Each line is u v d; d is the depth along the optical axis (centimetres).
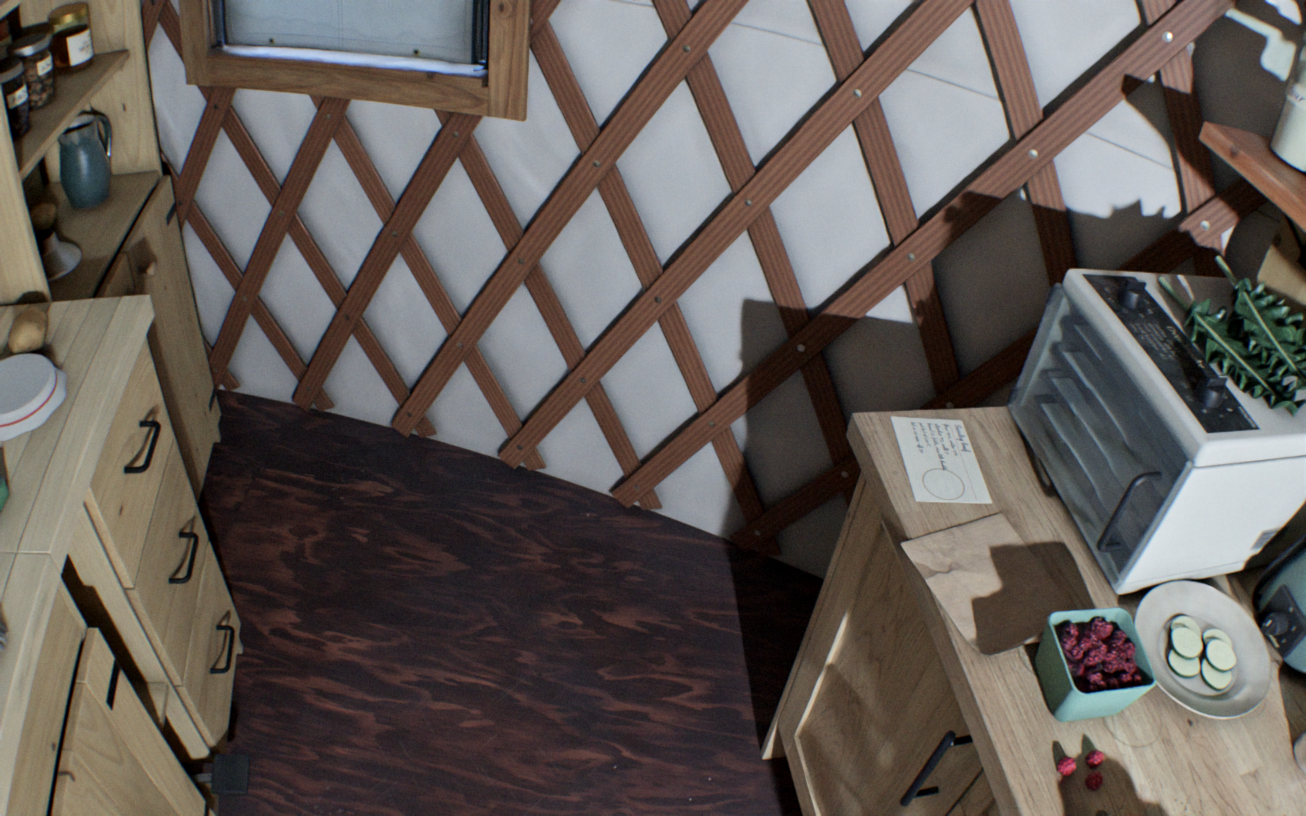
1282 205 85.0
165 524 135.5
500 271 195.6
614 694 186.4
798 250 171.0
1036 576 100.2
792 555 216.6
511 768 170.7
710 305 186.4
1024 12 127.1
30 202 163.0
